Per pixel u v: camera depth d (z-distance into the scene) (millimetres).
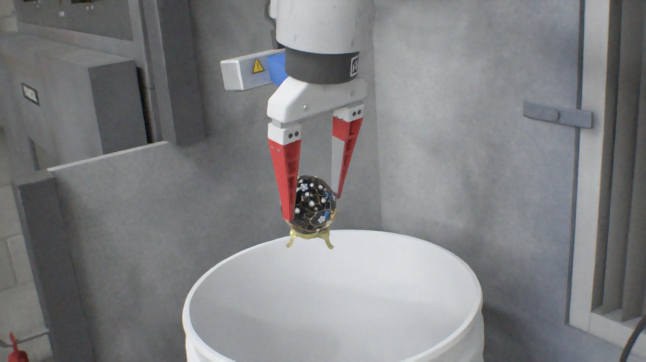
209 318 734
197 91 770
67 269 724
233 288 776
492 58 768
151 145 782
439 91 853
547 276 780
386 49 918
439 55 838
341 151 590
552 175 739
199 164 821
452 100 838
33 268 720
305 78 514
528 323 823
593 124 686
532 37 715
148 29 753
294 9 488
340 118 580
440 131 870
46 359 2713
